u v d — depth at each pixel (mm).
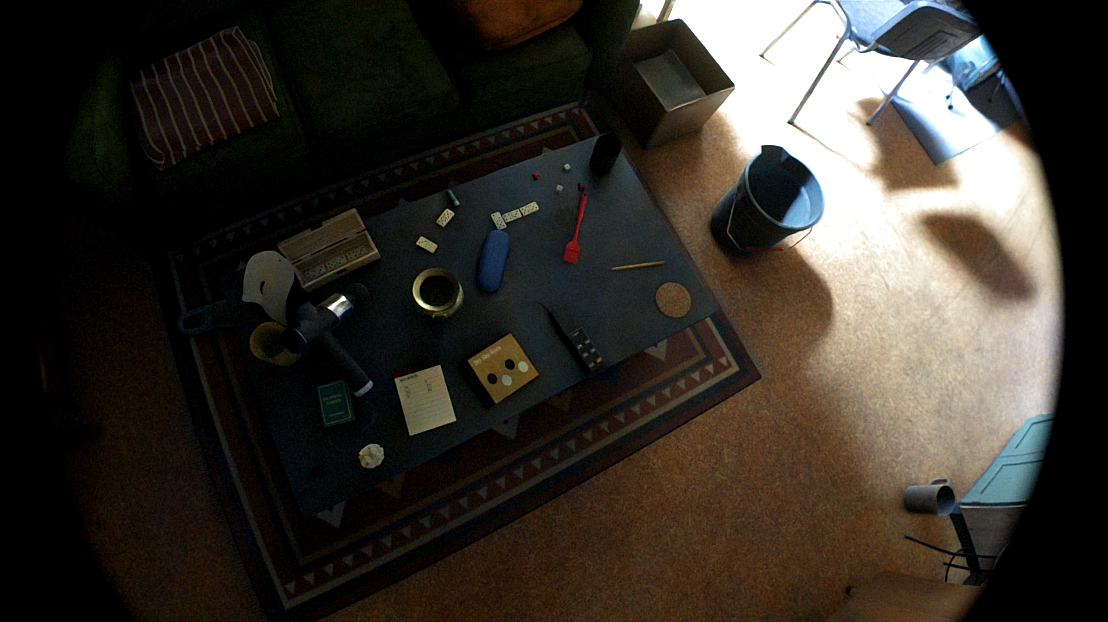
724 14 2169
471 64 1344
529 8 1262
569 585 1352
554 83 1543
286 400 966
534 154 1759
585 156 1248
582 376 1073
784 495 1520
